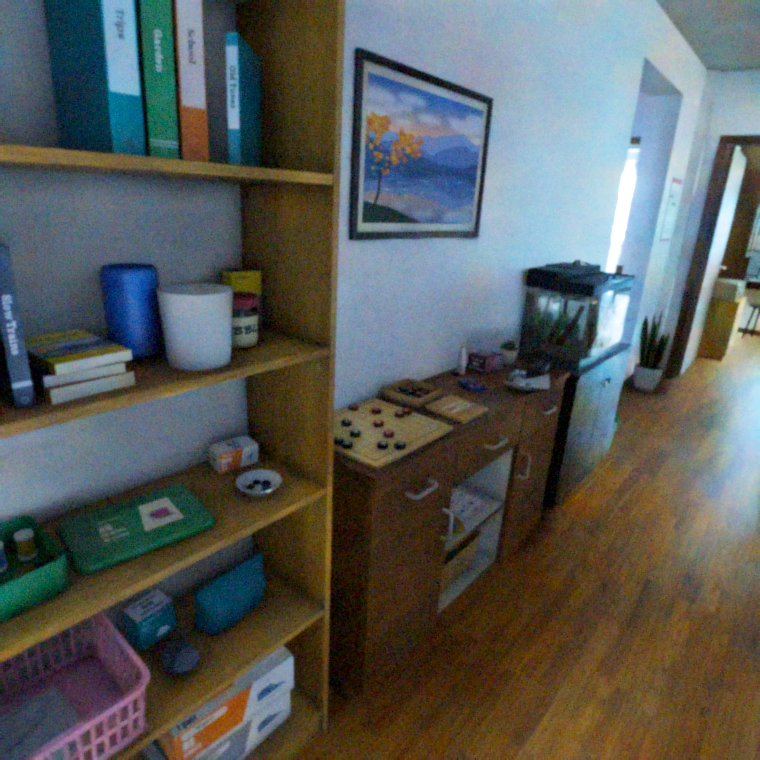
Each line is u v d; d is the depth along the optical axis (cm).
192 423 117.7
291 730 132.3
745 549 230.9
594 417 259.5
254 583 124.0
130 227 96.1
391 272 162.0
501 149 193.4
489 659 167.8
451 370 201.6
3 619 73.3
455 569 188.1
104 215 92.0
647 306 437.2
